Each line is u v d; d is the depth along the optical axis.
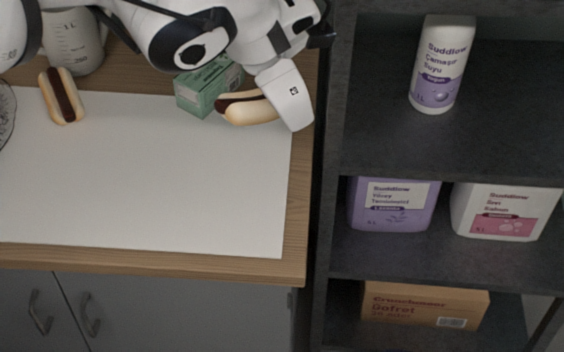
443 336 1.909
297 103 0.945
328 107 1.179
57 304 1.381
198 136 1.371
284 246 1.220
